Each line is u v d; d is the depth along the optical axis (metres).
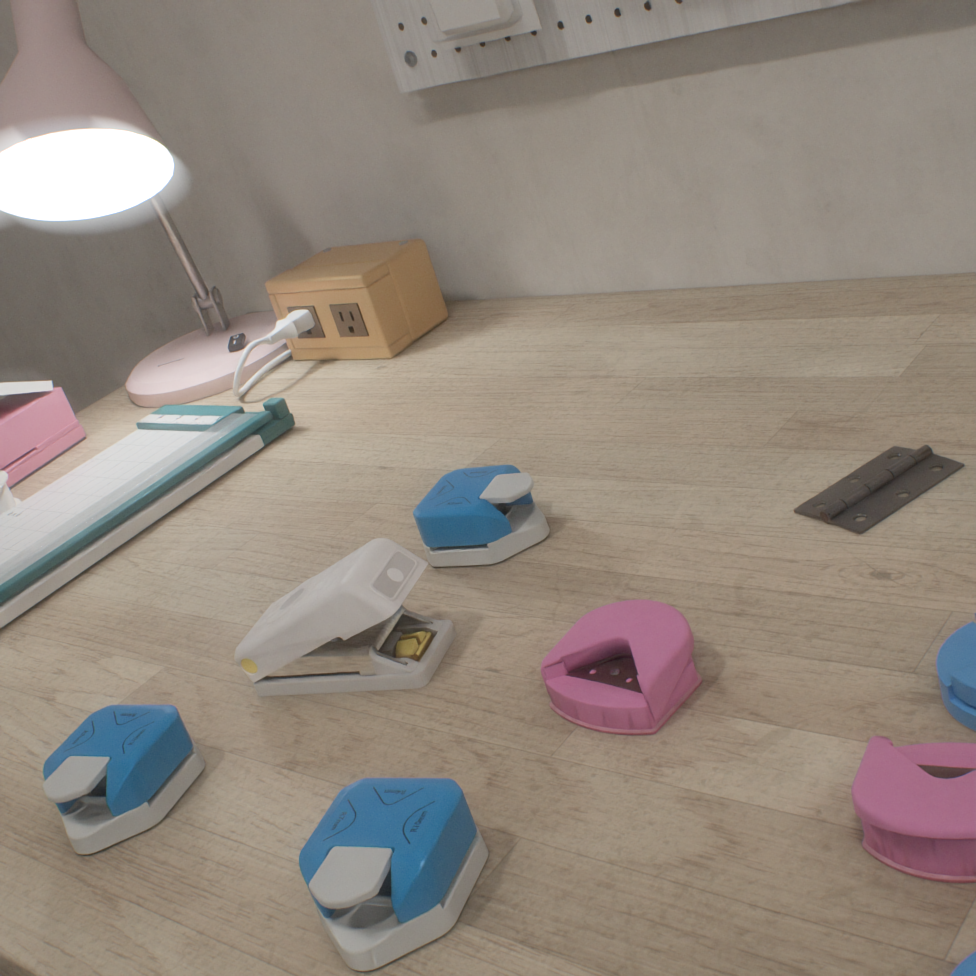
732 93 0.936
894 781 0.447
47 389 1.137
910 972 0.409
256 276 1.361
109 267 1.513
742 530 0.679
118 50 1.313
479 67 1.029
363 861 0.480
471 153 1.107
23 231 1.584
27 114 0.960
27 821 0.639
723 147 0.962
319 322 1.137
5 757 0.701
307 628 0.643
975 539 0.608
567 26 0.963
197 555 0.863
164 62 1.281
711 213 0.996
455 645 0.664
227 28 1.206
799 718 0.533
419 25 1.043
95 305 1.571
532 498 0.750
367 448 0.941
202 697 0.694
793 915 0.443
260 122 1.242
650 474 0.768
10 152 1.045
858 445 0.723
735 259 1.004
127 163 1.079
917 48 0.843
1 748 0.711
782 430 0.767
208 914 0.535
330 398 1.063
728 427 0.793
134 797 0.593
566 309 1.083
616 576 0.676
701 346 0.921
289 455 0.976
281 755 0.623
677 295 1.031
